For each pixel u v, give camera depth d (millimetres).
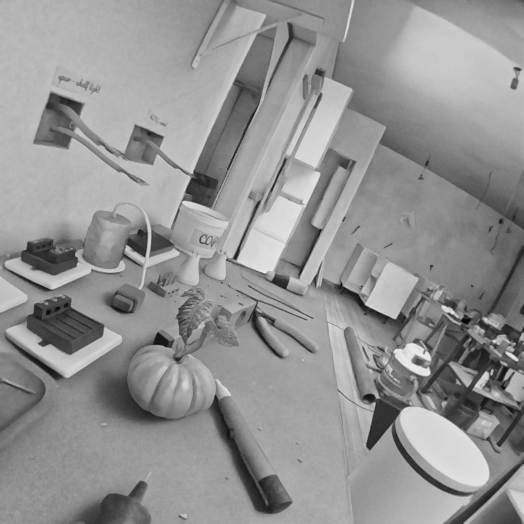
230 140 5478
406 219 5321
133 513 141
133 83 461
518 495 943
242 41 755
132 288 407
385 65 2508
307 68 1771
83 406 225
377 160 5198
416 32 1810
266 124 1803
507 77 1691
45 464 163
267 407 336
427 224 5282
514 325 4178
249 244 2505
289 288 793
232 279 693
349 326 3801
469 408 2341
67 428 198
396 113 3489
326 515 220
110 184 549
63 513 140
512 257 5133
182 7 454
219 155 5559
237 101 5319
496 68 1678
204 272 652
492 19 1097
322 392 412
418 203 5236
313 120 2349
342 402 2096
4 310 269
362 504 786
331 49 2291
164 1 405
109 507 141
